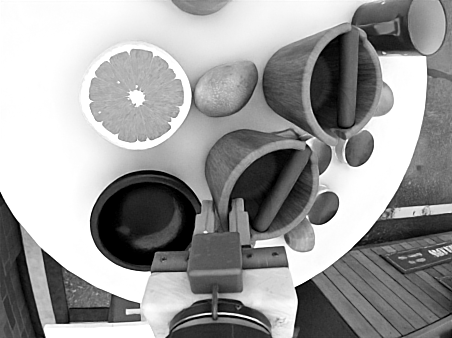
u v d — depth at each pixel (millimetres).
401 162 469
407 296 1299
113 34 284
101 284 372
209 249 167
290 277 168
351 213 468
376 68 283
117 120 273
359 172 444
